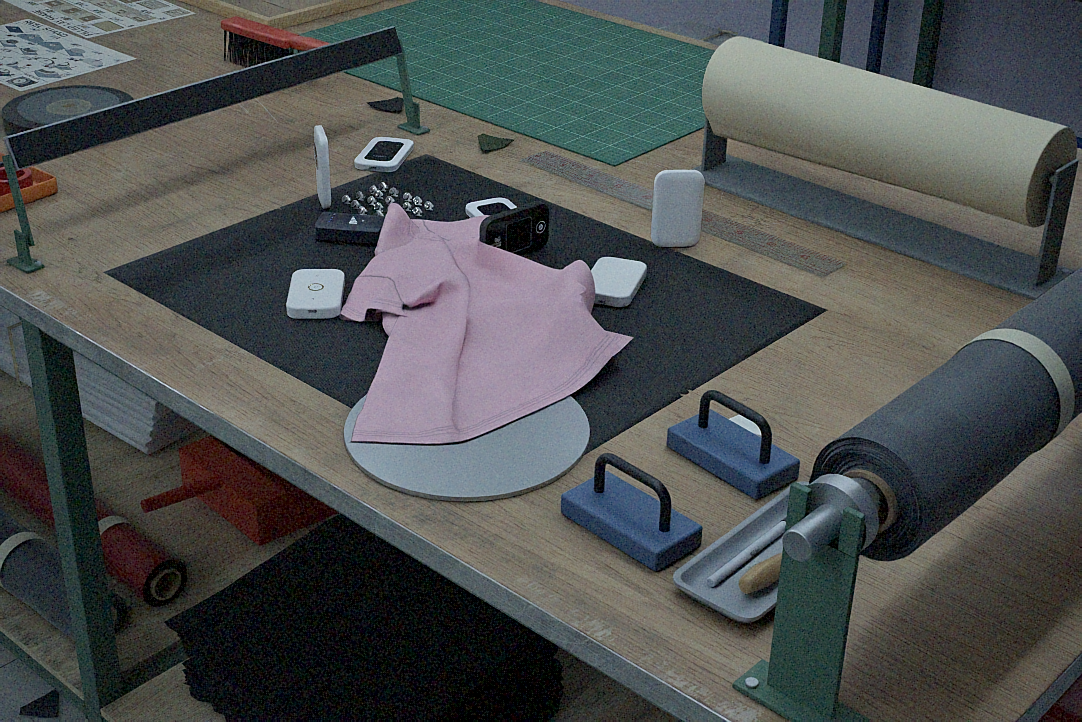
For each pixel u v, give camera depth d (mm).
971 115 1789
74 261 1824
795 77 1919
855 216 1974
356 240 1877
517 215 1829
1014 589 1317
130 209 1957
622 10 4863
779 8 3781
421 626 2071
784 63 1939
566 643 1273
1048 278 1830
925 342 1696
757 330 1711
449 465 1453
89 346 1666
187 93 1918
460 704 1949
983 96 4118
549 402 1553
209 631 2053
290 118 2246
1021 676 1220
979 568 1341
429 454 1469
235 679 2020
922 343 1694
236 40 2430
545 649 2053
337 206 1977
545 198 2015
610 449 1494
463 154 2141
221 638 2039
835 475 1107
